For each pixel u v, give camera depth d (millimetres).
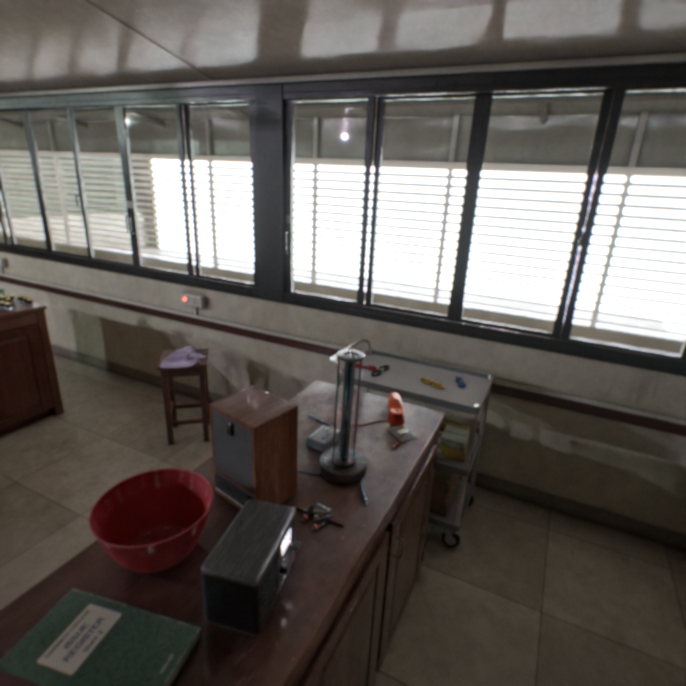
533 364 2546
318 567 1130
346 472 1442
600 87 2048
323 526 1264
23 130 5580
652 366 2282
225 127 4294
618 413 2412
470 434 2144
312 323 3132
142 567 1032
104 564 1108
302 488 1415
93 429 3347
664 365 2257
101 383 4070
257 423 1182
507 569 2294
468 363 2715
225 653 916
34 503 2585
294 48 2314
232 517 1281
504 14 1787
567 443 2591
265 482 1251
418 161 3560
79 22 2345
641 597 2172
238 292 3337
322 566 1133
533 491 2759
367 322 2938
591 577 2271
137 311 3889
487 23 1864
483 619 2022
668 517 2465
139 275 3755
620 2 1624
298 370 3309
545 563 2342
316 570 1121
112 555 1017
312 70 2552
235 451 1244
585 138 3070
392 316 2840
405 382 2372
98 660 868
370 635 1450
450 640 1922
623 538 2538
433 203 3642
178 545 1034
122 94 3278
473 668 1814
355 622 1253
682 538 2455
